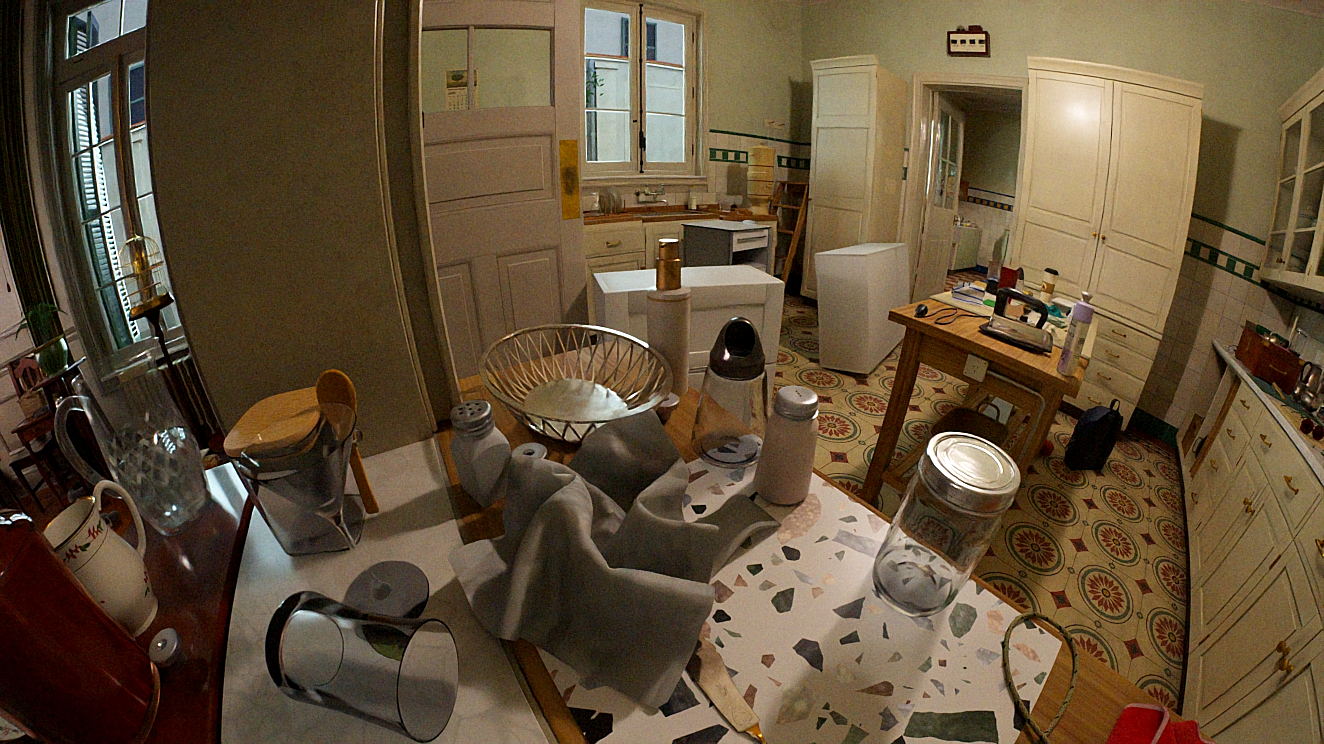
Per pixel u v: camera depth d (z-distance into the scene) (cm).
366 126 30.8
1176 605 76.8
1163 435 173.2
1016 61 192.5
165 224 21.2
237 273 28.4
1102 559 110.9
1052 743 14.3
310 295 34.2
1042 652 20.7
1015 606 25.3
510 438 49.3
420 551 32.6
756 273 188.0
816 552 33.7
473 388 60.7
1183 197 108.1
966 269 671.6
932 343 120.9
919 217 334.3
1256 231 82.2
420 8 28.3
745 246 260.2
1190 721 9.0
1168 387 166.5
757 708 21.9
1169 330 159.7
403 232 40.3
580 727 20.8
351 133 30.2
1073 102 147.0
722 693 22.9
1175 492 130.4
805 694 22.4
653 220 291.7
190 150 20.3
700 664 24.9
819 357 293.3
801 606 28.9
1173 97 88.5
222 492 35.2
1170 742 7.7
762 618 28.2
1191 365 147.5
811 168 343.8
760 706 22.0
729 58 317.5
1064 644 20.7
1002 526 140.0
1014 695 18.3
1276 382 62.5
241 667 18.1
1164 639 68.4
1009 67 199.8
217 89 19.4
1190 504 102.4
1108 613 88.9
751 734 20.1
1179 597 78.9
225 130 21.9
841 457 190.4
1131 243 148.0
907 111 291.9
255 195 26.8
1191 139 89.7
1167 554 99.3
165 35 12.6
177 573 23.2
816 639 26.2
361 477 33.2
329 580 28.0
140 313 107.3
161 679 13.7
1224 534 63.5
